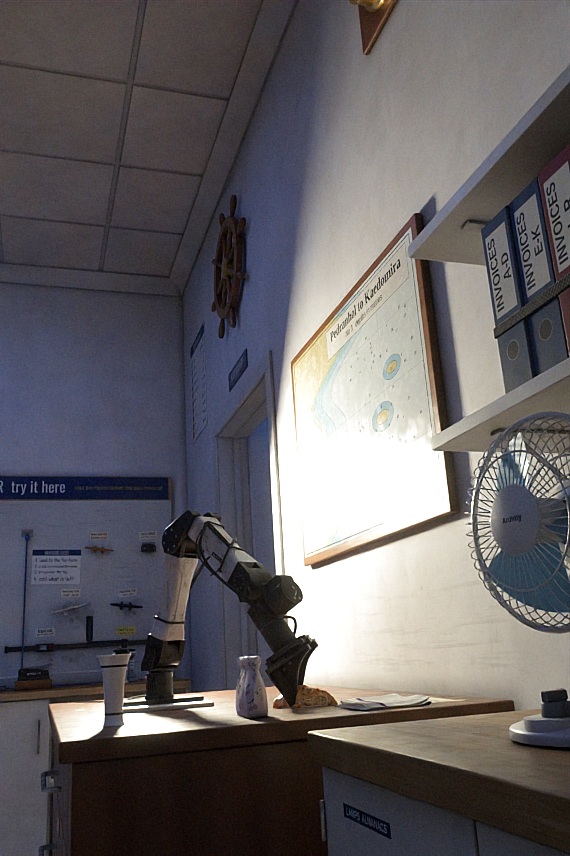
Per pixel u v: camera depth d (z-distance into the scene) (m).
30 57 3.072
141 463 4.610
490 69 1.537
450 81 1.691
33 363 4.589
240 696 1.383
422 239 1.258
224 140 3.604
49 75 3.171
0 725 3.554
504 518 0.866
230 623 3.609
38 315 4.684
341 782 0.995
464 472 1.588
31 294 4.709
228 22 2.961
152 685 1.764
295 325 2.701
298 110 2.738
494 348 1.495
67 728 1.368
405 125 1.901
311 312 2.540
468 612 1.558
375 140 2.076
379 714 1.297
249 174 3.393
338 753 0.960
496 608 1.463
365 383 2.037
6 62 3.100
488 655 1.484
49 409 4.539
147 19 2.923
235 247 3.419
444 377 1.679
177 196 4.062
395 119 1.958
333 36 2.414
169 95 3.328
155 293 4.945
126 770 1.166
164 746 1.182
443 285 1.695
